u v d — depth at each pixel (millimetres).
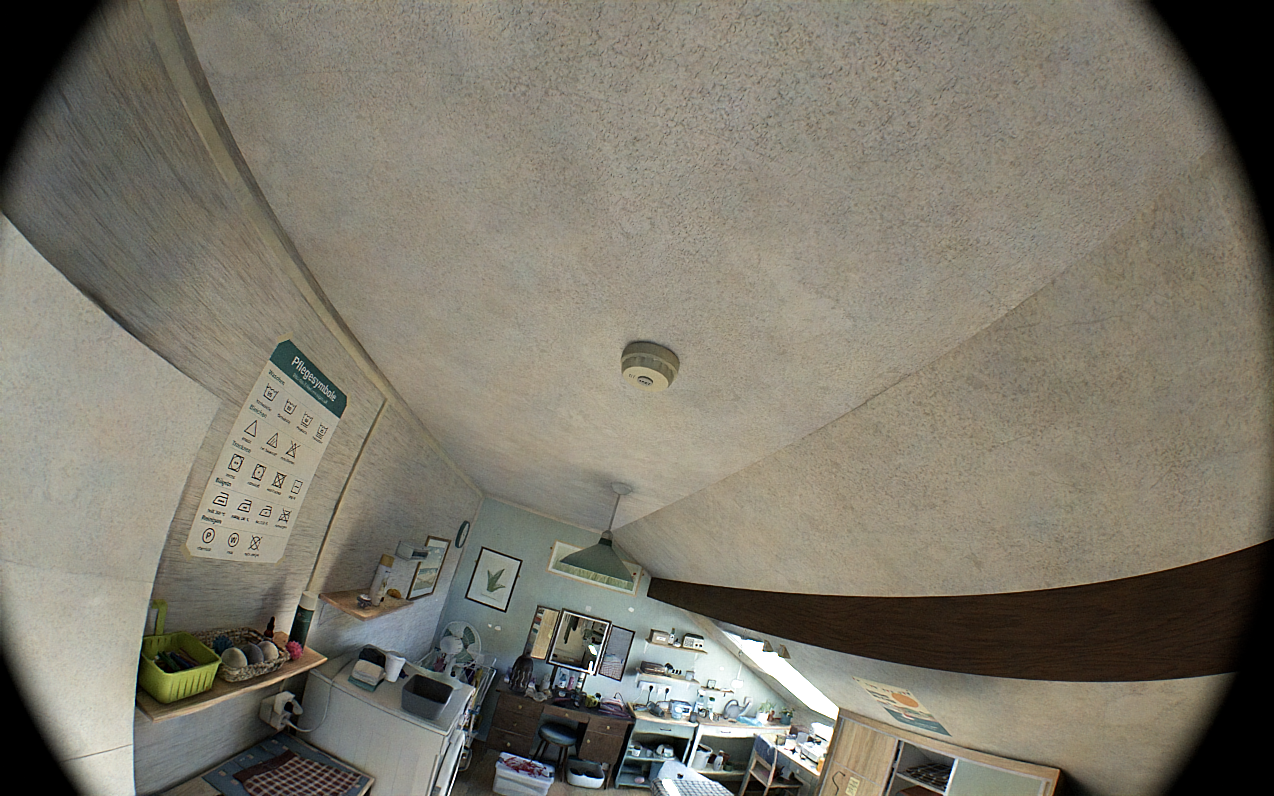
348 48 273
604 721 2660
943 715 1099
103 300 253
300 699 990
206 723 482
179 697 321
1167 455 216
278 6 198
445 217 530
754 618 1666
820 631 1198
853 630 1045
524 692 2724
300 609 878
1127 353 240
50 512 135
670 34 249
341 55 281
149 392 298
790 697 3090
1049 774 579
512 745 2438
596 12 240
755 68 259
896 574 883
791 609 1426
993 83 172
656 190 417
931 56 183
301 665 768
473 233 553
